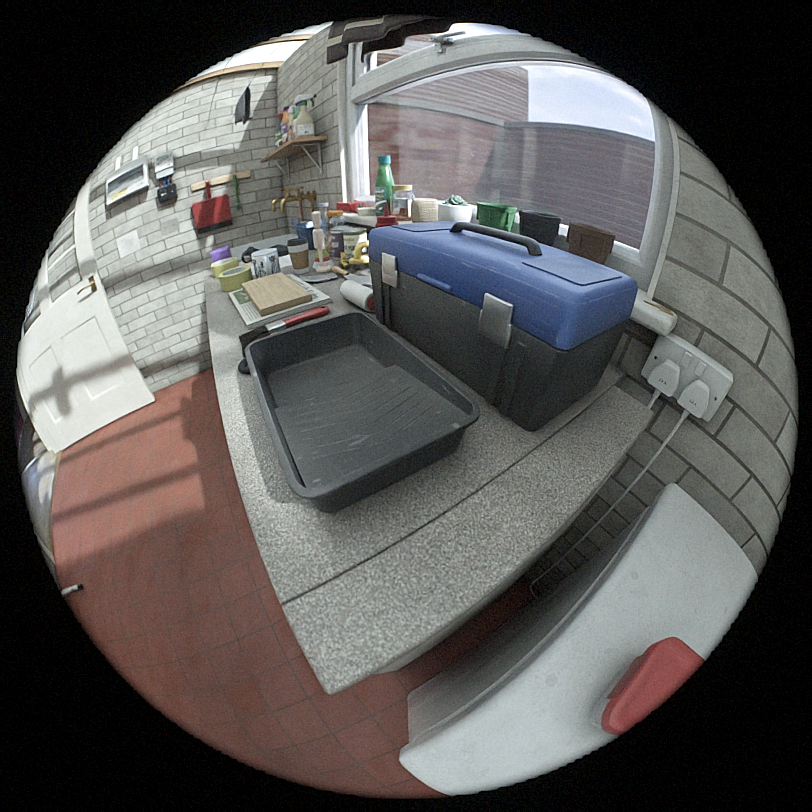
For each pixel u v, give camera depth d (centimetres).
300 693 69.2
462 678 39.8
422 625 20.1
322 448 28.5
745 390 27.5
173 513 117.3
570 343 26.2
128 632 68.1
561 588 52.5
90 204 84.5
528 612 61.5
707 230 24.3
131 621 72.9
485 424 36.7
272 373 44.5
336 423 31.6
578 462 31.9
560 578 83.2
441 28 16.3
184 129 100.2
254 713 59.8
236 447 33.7
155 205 122.3
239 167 140.9
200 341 193.9
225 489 130.3
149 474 132.9
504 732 15.9
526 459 32.5
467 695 26.0
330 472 25.7
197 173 127.1
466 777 11.8
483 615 91.7
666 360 36.2
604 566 34.3
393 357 42.0
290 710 63.6
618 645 20.5
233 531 114.3
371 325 45.3
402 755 15.1
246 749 44.6
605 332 30.7
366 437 29.4
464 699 24.9
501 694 19.4
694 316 32.4
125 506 115.6
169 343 179.1
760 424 25.5
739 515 30.5
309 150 114.4
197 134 108.8
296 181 142.9
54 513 97.2
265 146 140.8
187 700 54.8
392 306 50.7
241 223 165.2
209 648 75.5
